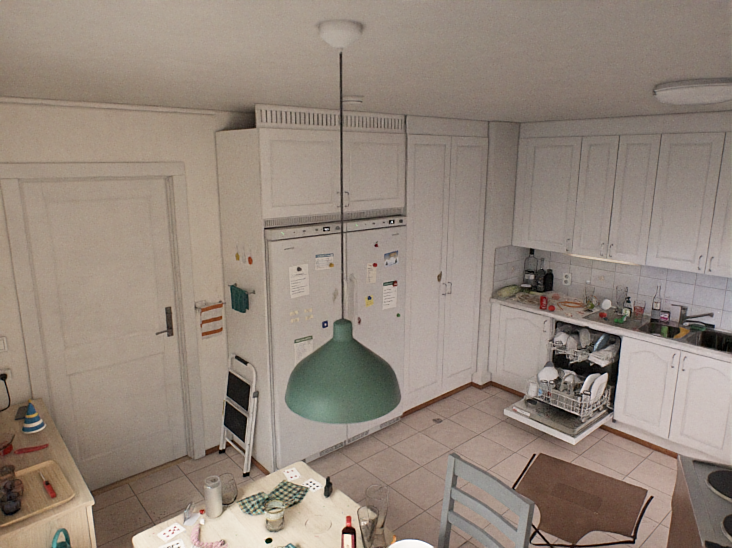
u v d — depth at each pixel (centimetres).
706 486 211.3
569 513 319.7
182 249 343.5
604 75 197.7
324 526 204.1
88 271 316.2
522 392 474.5
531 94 257.4
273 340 328.7
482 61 169.1
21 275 285.8
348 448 391.3
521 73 193.2
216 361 375.4
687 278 404.0
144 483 349.0
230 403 371.5
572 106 317.5
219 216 358.2
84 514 210.3
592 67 180.2
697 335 386.1
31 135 279.1
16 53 156.7
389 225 376.3
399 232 384.6
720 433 348.3
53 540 187.4
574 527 307.4
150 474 358.8
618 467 367.5
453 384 479.9
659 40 138.6
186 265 347.2
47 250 299.7
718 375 344.4
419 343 429.9
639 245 396.8
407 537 299.6
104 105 297.4
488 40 138.8
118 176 311.2
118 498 333.7
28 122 277.3
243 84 223.0
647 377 380.0
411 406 444.7
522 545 188.2
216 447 386.0
